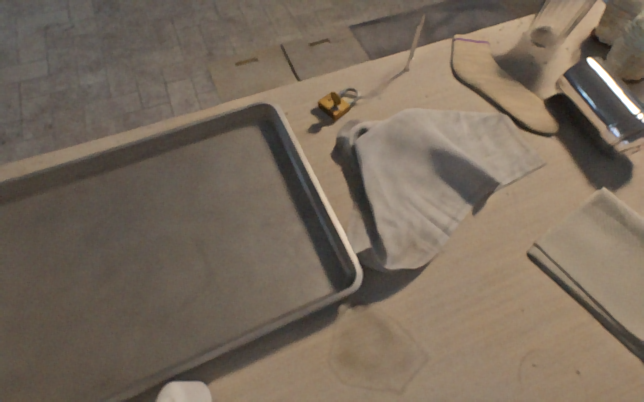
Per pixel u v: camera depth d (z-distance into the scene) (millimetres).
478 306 405
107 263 419
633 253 431
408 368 374
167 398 281
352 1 2006
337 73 575
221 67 1717
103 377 364
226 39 1843
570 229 445
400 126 486
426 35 1871
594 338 391
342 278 414
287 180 475
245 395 361
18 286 406
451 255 433
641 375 376
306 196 464
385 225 438
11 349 376
